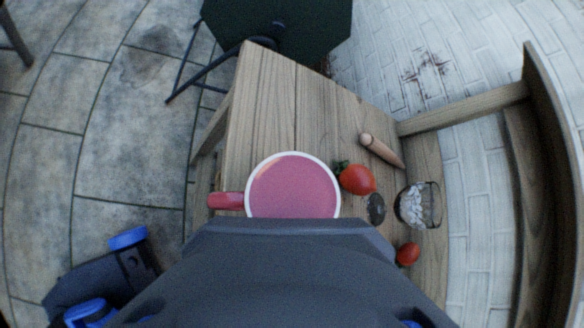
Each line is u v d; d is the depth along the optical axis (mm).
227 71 1235
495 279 339
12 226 272
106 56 729
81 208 577
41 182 443
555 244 206
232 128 270
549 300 171
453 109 457
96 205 633
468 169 475
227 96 438
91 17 639
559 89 248
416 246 422
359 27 921
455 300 410
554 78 257
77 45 597
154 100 909
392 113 723
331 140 392
